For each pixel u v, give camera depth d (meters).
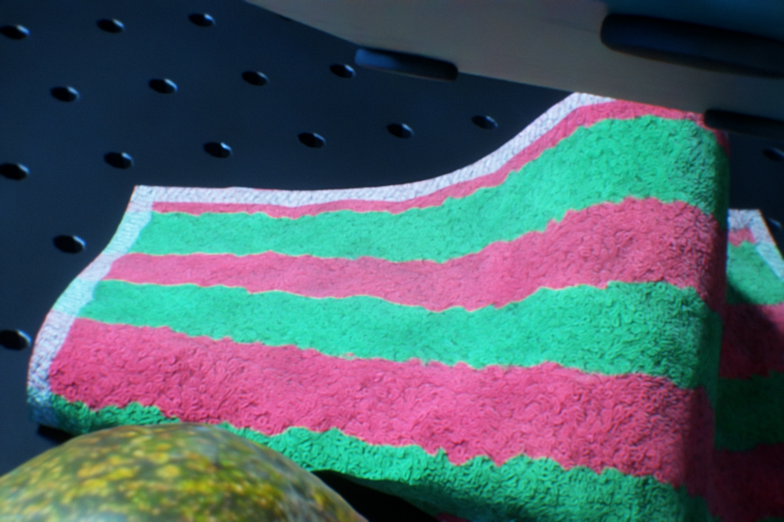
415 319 0.422
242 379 0.408
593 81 0.242
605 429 0.401
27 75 0.513
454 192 0.457
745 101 0.224
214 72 0.537
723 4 0.130
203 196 0.472
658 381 0.408
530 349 0.410
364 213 0.460
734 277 0.495
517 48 0.203
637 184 0.428
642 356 0.408
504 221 0.441
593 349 0.408
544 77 0.255
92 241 0.468
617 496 0.399
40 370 0.409
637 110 0.436
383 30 0.215
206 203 0.470
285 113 0.531
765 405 0.469
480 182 0.454
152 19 0.549
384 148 0.531
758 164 0.576
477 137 0.547
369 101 0.547
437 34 0.204
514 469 0.397
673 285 0.418
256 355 0.412
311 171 0.514
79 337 0.414
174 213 0.468
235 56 0.546
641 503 0.400
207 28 0.553
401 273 0.439
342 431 0.400
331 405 0.404
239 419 0.404
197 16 0.558
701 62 0.139
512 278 0.428
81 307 0.423
